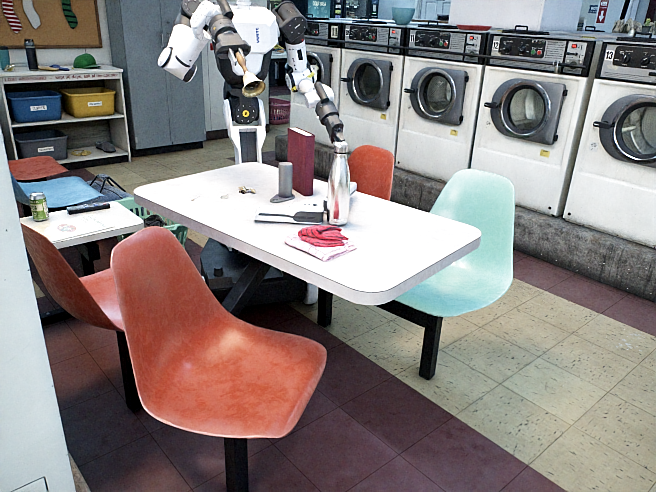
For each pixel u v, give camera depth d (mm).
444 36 3631
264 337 1629
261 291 2551
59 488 1234
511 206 2002
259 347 1593
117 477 1690
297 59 2459
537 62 3140
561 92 3101
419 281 1450
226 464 1588
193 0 2179
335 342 2423
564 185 3283
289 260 1467
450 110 3703
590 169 3115
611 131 2942
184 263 1539
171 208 1799
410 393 2119
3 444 1111
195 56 2020
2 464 1124
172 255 1503
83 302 1538
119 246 1338
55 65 4519
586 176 3130
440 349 2405
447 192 2163
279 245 1556
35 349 1089
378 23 4173
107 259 3103
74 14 4626
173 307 1513
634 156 2893
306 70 2525
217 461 1766
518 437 1921
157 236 1464
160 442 1832
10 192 964
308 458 1793
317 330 2507
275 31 2281
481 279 2052
